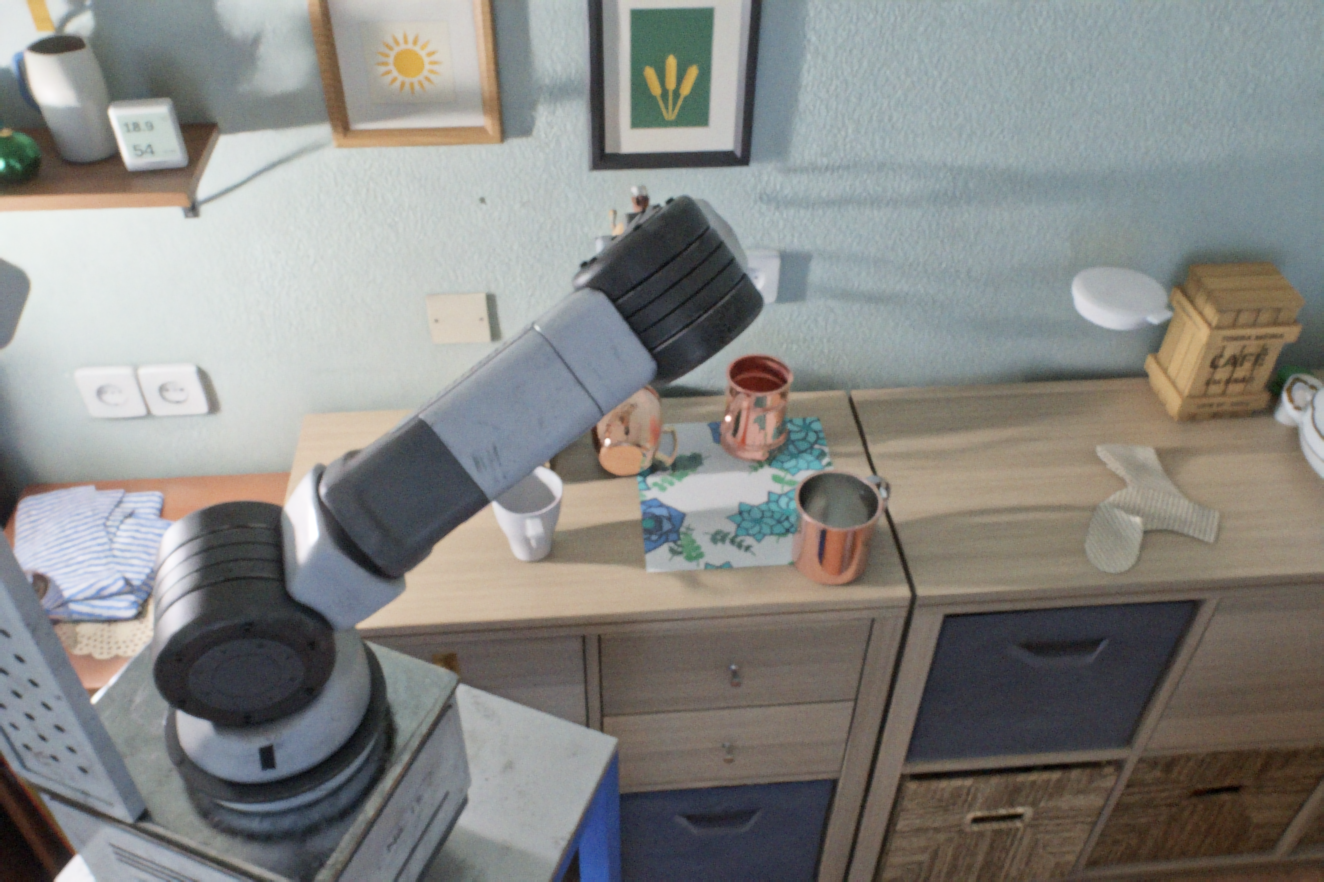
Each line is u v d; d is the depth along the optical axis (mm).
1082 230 1549
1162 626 1468
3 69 1283
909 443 1578
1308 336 1708
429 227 1460
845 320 1615
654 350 740
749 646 1414
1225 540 1448
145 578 1491
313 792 836
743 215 1488
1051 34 1362
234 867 811
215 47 1287
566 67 1337
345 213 1437
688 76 1349
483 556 1410
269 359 1574
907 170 1465
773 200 1477
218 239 1446
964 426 1606
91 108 1232
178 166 1257
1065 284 1606
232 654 741
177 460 1678
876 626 1407
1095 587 1392
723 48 1330
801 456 1553
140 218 1418
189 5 1254
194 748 805
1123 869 1892
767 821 1708
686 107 1375
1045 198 1511
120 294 1486
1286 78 1426
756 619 1377
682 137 1400
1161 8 1352
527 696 1442
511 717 1187
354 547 740
